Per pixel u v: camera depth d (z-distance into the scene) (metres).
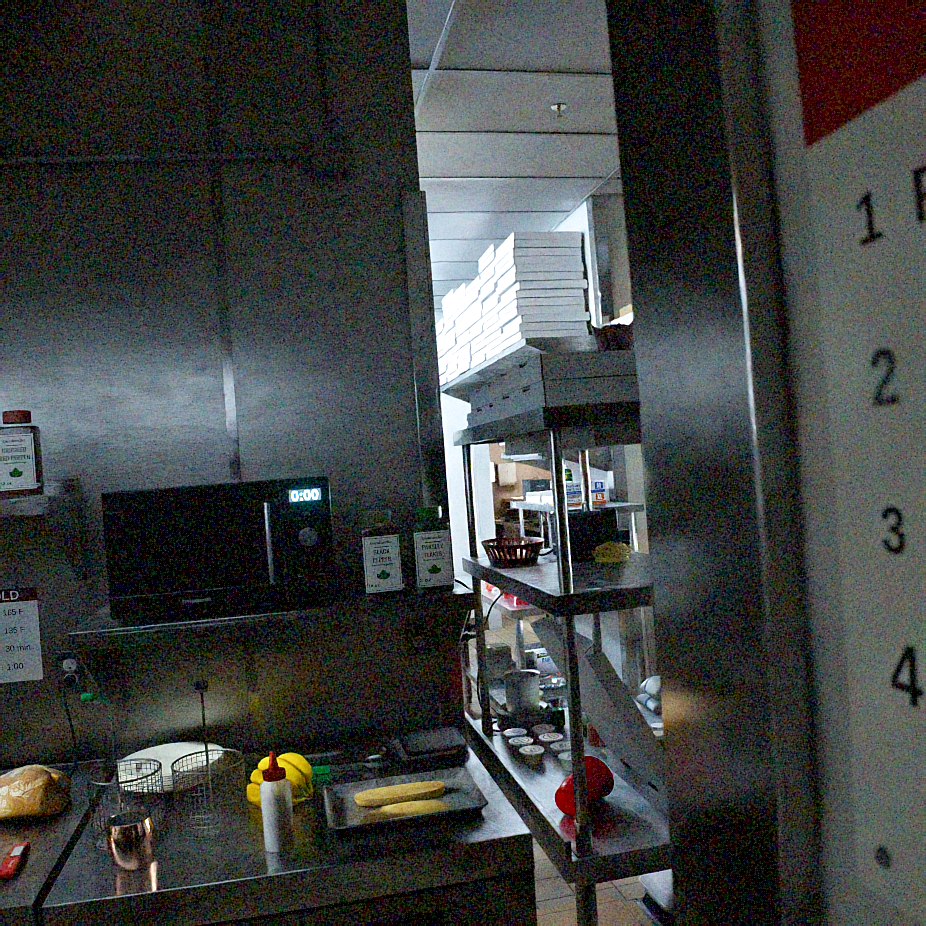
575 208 5.204
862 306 0.218
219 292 2.281
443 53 3.121
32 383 2.181
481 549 8.387
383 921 1.565
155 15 2.260
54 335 2.194
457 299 6.611
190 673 2.249
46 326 2.190
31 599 2.167
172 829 1.762
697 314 0.282
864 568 0.225
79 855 1.654
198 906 1.501
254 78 2.312
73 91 2.213
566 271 5.100
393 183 2.387
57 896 1.482
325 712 2.320
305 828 1.728
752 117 0.255
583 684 1.834
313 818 1.778
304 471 2.321
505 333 5.317
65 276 2.202
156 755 2.114
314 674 2.316
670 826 0.331
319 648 2.320
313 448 2.327
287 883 1.534
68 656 2.181
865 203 0.214
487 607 8.386
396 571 1.924
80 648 1.765
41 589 2.176
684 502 0.301
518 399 1.748
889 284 0.208
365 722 2.342
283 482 1.892
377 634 2.354
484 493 8.402
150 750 2.134
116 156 2.202
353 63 2.370
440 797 1.844
